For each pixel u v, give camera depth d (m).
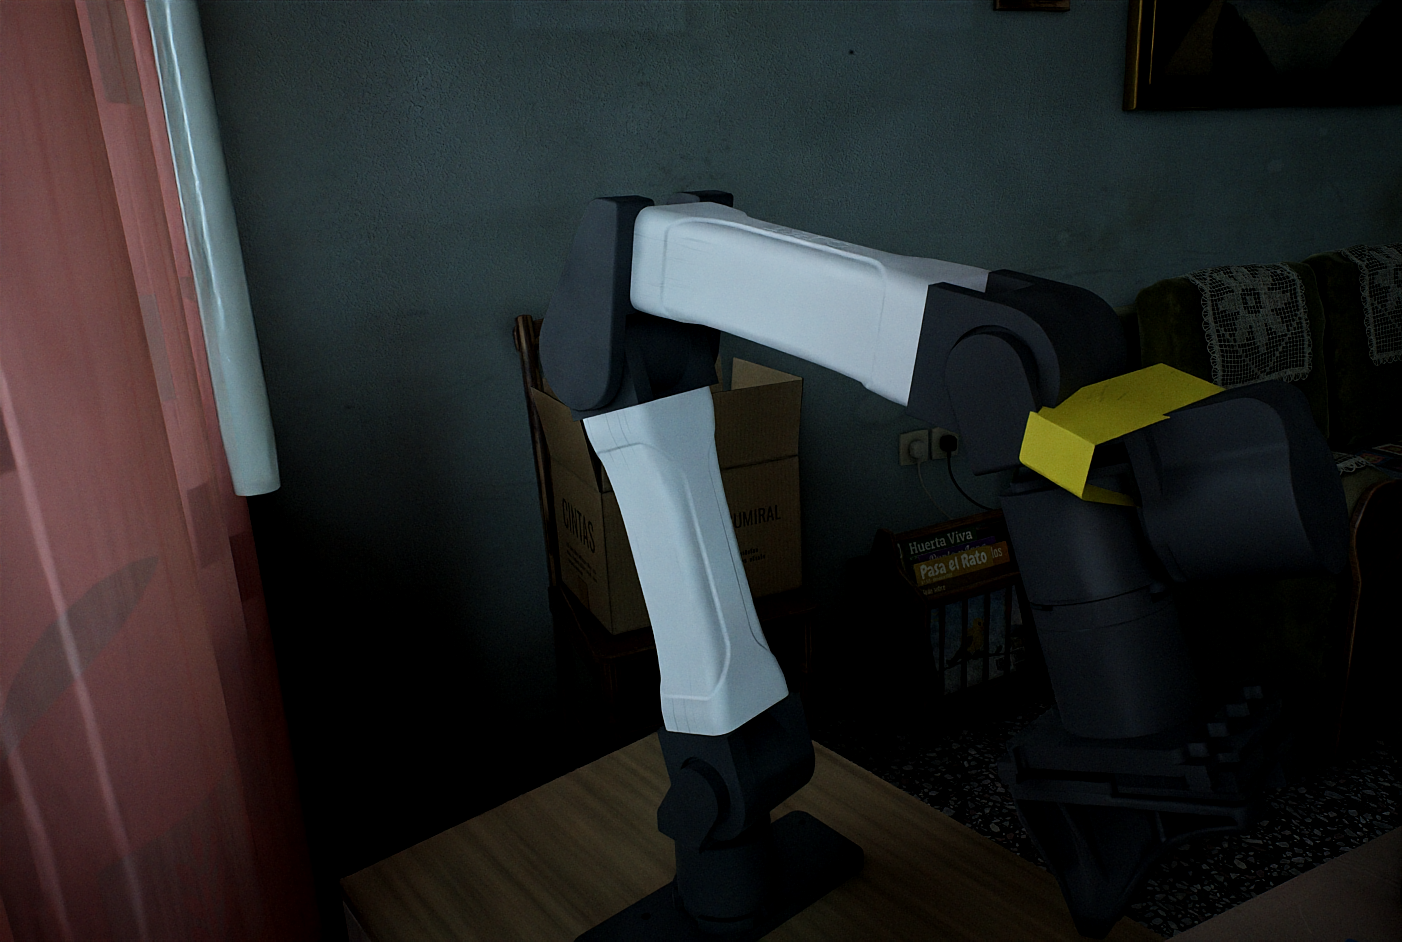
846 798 0.760
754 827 0.624
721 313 0.505
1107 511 0.394
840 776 0.788
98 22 0.619
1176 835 0.390
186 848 0.464
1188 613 2.018
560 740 2.071
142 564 0.438
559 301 0.559
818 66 2.064
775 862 0.679
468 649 2.016
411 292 1.819
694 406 0.584
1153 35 2.388
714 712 0.569
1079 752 0.401
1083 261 2.484
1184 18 2.438
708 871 0.611
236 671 0.746
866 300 0.439
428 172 1.786
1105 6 2.342
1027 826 0.438
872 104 2.137
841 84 2.095
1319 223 2.825
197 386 0.717
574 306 0.551
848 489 2.331
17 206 0.379
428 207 1.799
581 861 0.705
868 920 0.636
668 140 1.962
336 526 1.853
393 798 2.000
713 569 0.577
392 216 1.777
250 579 1.061
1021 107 2.303
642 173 1.955
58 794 0.412
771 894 0.636
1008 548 2.244
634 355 0.553
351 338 1.792
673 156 1.974
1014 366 0.384
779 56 2.023
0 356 0.377
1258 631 1.881
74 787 0.416
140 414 0.444
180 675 0.461
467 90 1.784
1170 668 0.396
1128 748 0.386
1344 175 2.826
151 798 0.445
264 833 0.779
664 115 1.948
